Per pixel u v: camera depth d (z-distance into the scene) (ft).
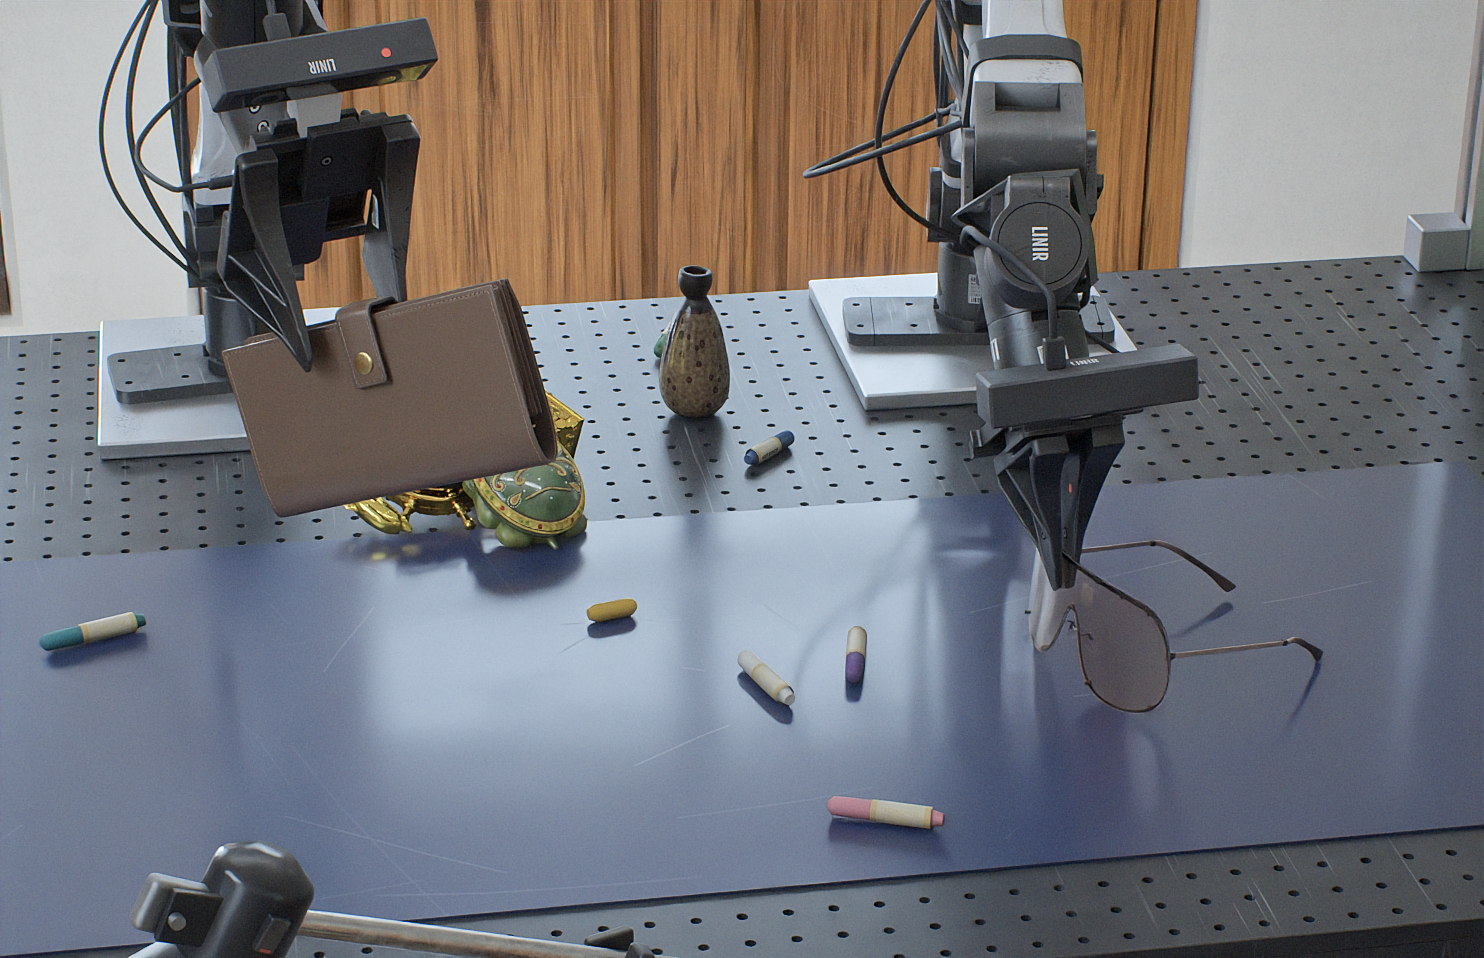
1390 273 8.306
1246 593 6.699
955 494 7.116
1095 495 6.218
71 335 7.844
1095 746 6.133
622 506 7.043
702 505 7.052
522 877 5.701
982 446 6.332
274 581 6.694
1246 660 6.442
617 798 5.943
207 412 7.349
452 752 6.084
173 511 6.994
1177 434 7.411
